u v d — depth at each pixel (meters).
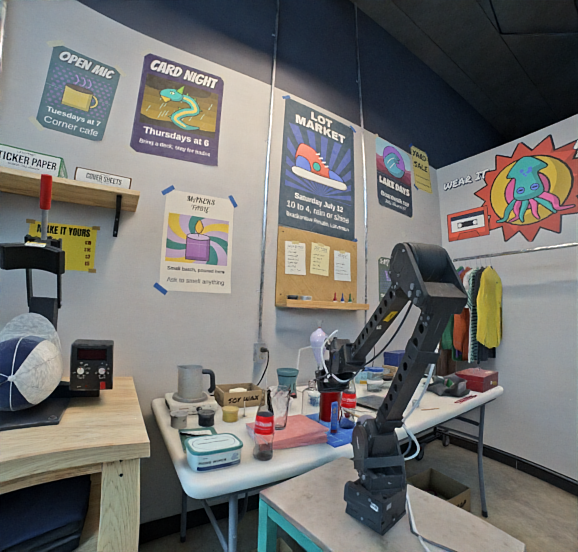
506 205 2.107
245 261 1.581
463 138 3.153
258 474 0.702
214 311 1.474
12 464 0.496
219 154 1.542
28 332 0.739
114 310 1.231
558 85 3.018
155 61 1.375
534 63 2.763
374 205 2.146
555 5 2.282
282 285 1.673
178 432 0.914
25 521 0.649
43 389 0.662
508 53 2.665
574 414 1.645
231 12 1.636
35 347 0.669
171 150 1.405
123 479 0.625
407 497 0.529
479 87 3.112
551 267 1.816
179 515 1.276
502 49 2.627
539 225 1.895
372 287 2.065
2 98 1.044
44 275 1.089
